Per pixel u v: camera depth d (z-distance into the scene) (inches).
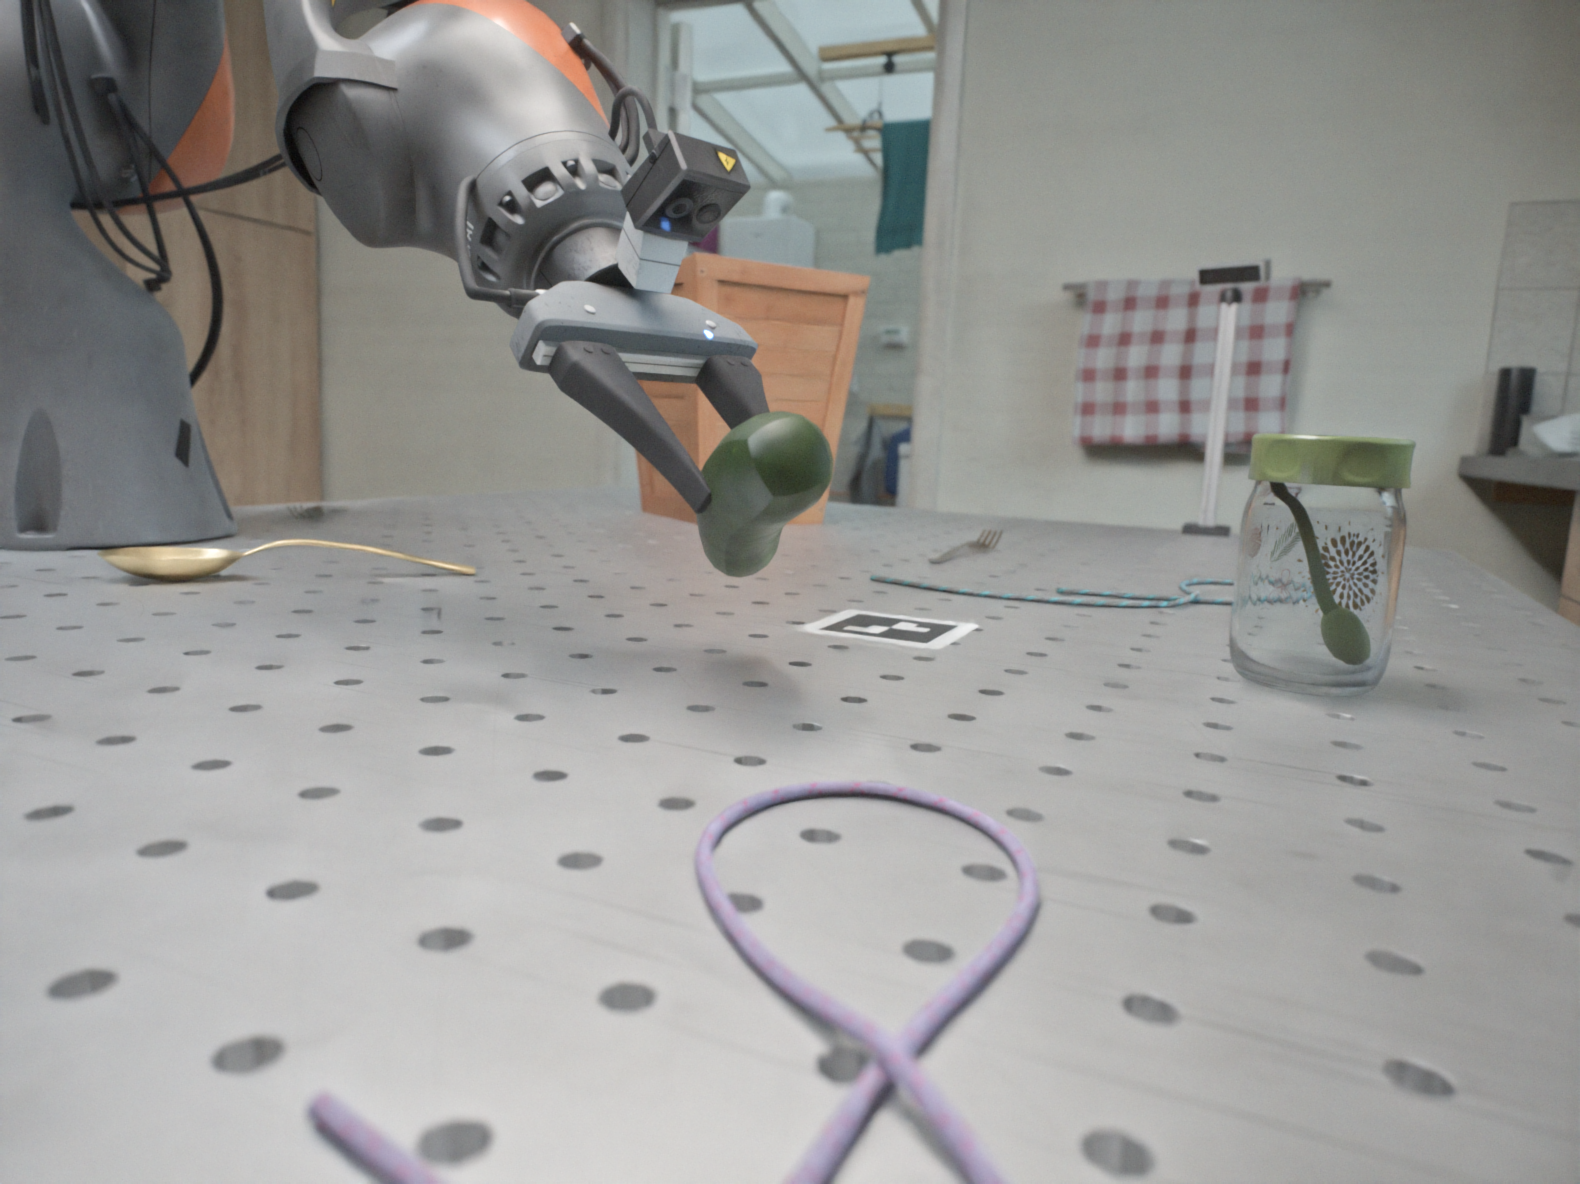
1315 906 11.00
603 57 22.89
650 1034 8.17
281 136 21.42
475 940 9.51
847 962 9.41
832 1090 7.58
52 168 32.02
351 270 119.78
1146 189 84.97
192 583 27.36
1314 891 11.38
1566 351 74.86
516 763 14.38
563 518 49.30
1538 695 21.35
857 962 9.42
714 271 45.88
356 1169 6.59
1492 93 75.01
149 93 32.54
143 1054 7.64
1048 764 15.39
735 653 21.91
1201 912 10.74
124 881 10.36
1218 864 11.99
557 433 110.99
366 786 13.25
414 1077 7.52
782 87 185.81
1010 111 88.53
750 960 9.22
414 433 118.87
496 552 36.16
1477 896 11.44
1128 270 86.25
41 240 31.81
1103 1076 7.90
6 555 30.64
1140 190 85.16
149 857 11.30
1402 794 14.75
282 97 20.68
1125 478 88.29
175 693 17.06
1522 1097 7.87
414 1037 8.00
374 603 25.70
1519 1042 8.61
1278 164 80.97
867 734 16.50
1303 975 9.55
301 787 13.12
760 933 9.88
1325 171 79.76
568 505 56.66
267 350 115.98
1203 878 11.59
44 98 30.87
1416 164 77.36
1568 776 15.95
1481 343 77.05
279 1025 8.07
